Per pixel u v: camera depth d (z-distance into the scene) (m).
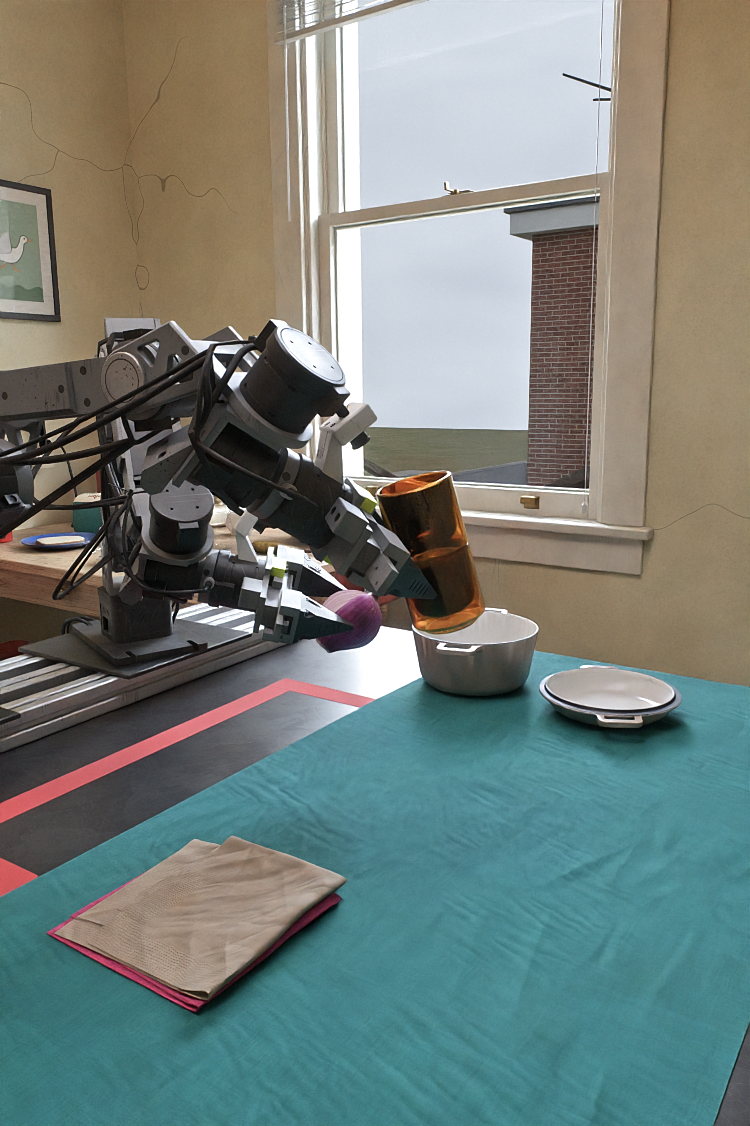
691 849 0.750
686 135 1.885
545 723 1.034
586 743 0.975
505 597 2.320
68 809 0.836
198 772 0.914
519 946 0.622
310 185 2.471
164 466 0.638
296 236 2.494
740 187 1.842
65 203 2.657
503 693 1.124
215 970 0.583
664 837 0.770
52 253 2.615
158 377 0.616
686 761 0.925
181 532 0.829
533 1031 0.540
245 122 2.553
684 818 0.804
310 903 0.648
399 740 0.989
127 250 2.862
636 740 0.982
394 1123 0.474
